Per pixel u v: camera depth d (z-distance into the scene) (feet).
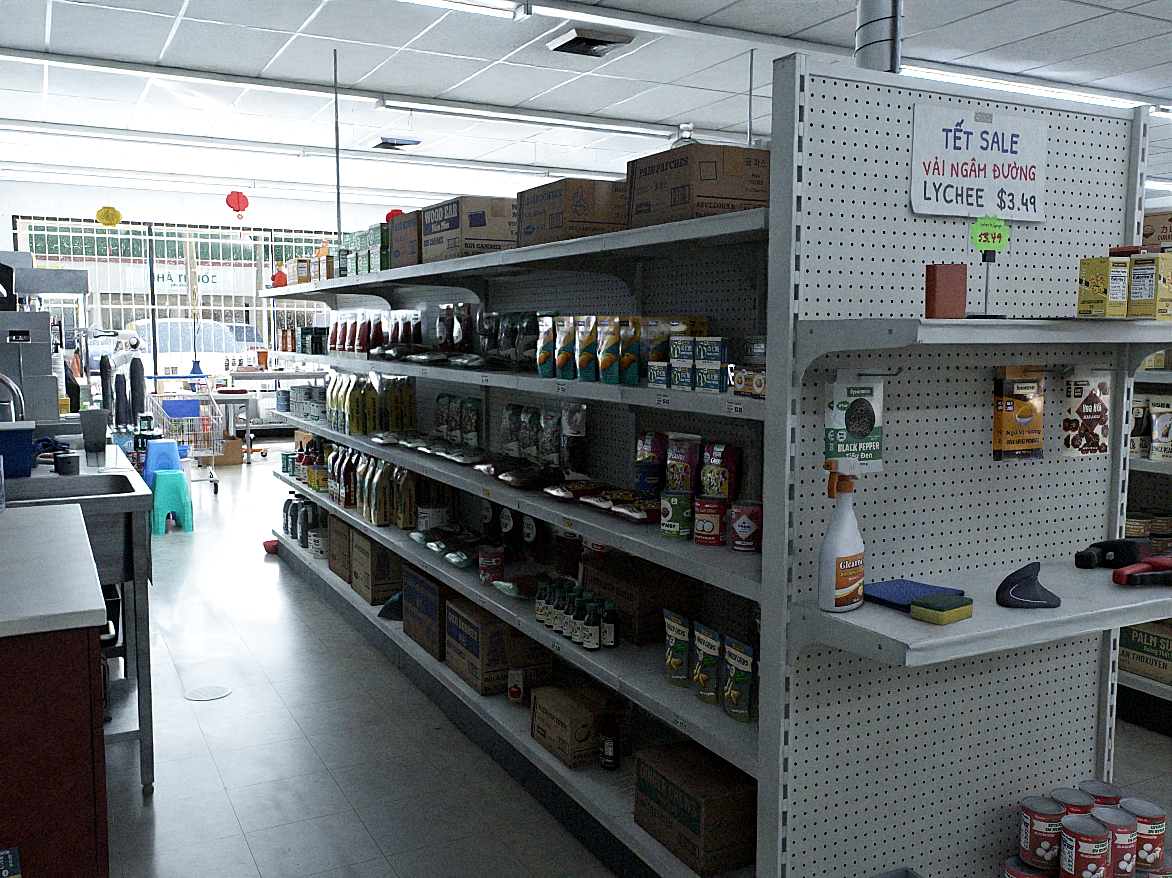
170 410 29.771
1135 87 23.386
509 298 13.302
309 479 18.242
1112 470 7.567
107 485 11.310
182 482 23.231
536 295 12.580
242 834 9.417
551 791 9.741
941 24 18.573
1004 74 22.008
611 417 11.055
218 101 25.083
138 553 9.998
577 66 21.529
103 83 23.352
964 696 7.070
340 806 9.961
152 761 10.235
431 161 32.821
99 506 9.766
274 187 40.207
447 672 12.029
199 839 9.328
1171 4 17.509
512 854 9.061
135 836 9.387
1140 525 12.077
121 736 10.081
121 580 10.063
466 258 10.456
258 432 43.962
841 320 5.718
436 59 21.036
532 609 10.380
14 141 30.818
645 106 25.288
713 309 9.302
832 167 6.135
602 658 8.841
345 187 39.562
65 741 5.902
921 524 6.739
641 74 22.166
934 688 6.930
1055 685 7.497
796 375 6.061
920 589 6.364
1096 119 7.151
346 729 11.865
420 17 18.226
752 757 6.812
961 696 7.057
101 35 19.545
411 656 13.011
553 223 8.856
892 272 6.427
